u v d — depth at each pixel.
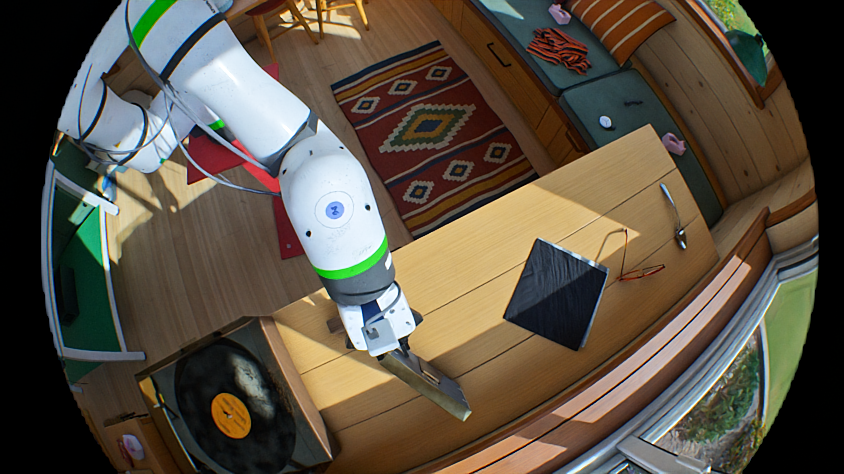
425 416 0.682
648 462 0.385
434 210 1.601
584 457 0.508
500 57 1.515
